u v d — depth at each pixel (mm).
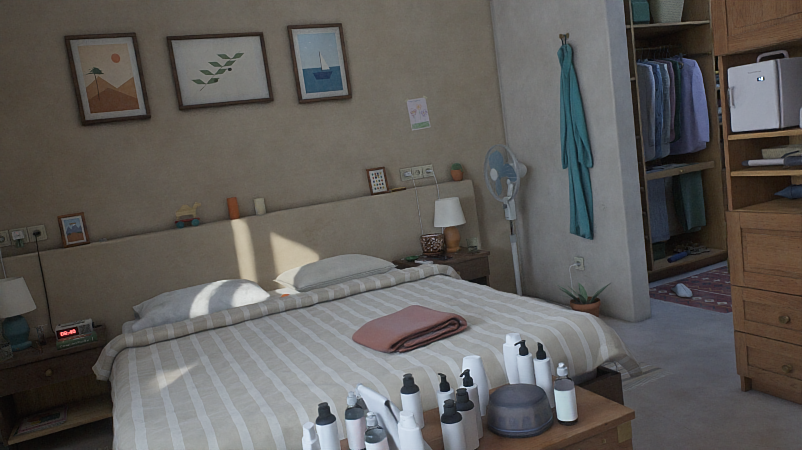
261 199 3812
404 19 4248
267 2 3850
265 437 1742
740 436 2355
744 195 2629
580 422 1688
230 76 3759
